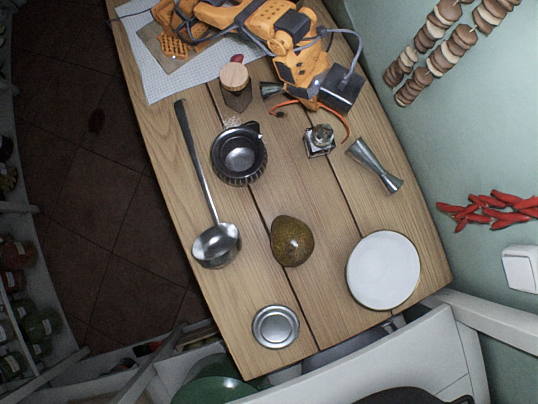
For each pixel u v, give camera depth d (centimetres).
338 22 58.5
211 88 57.0
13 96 143.2
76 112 142.8
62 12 149.6
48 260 134.4
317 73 36.4
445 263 54.5
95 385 84.2
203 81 56.9
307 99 38.7
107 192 138.9
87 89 144.2
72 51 146.6
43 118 142.1
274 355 52.1
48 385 116.8
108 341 131.3
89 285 133.9
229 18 32.7
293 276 53.7
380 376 47.2
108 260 135.6
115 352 121.4
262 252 54.1
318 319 53.0
